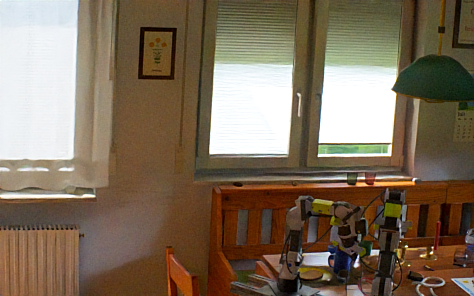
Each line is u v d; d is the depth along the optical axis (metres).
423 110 5.416
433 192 5.432
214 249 5.065
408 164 5.529
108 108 4.727
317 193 5.219
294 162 5.351
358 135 5.446
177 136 5.027
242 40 5.142
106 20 4.610
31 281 4.810
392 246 3.790
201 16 4.938
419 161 5.473
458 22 5.353
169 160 5.040
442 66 4.072
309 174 5.393
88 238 4.995
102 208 4.985
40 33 4.823
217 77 5.139
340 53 5.320
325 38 5.260
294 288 3.950
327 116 5.372
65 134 4.653
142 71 4.887
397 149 5.523
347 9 5.282
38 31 4.815
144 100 4.938
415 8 5.442
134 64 4.886
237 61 5.157
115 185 4.982
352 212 3.809
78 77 4.679
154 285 5.154
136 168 4.997
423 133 5.445
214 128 5.190
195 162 5.175
